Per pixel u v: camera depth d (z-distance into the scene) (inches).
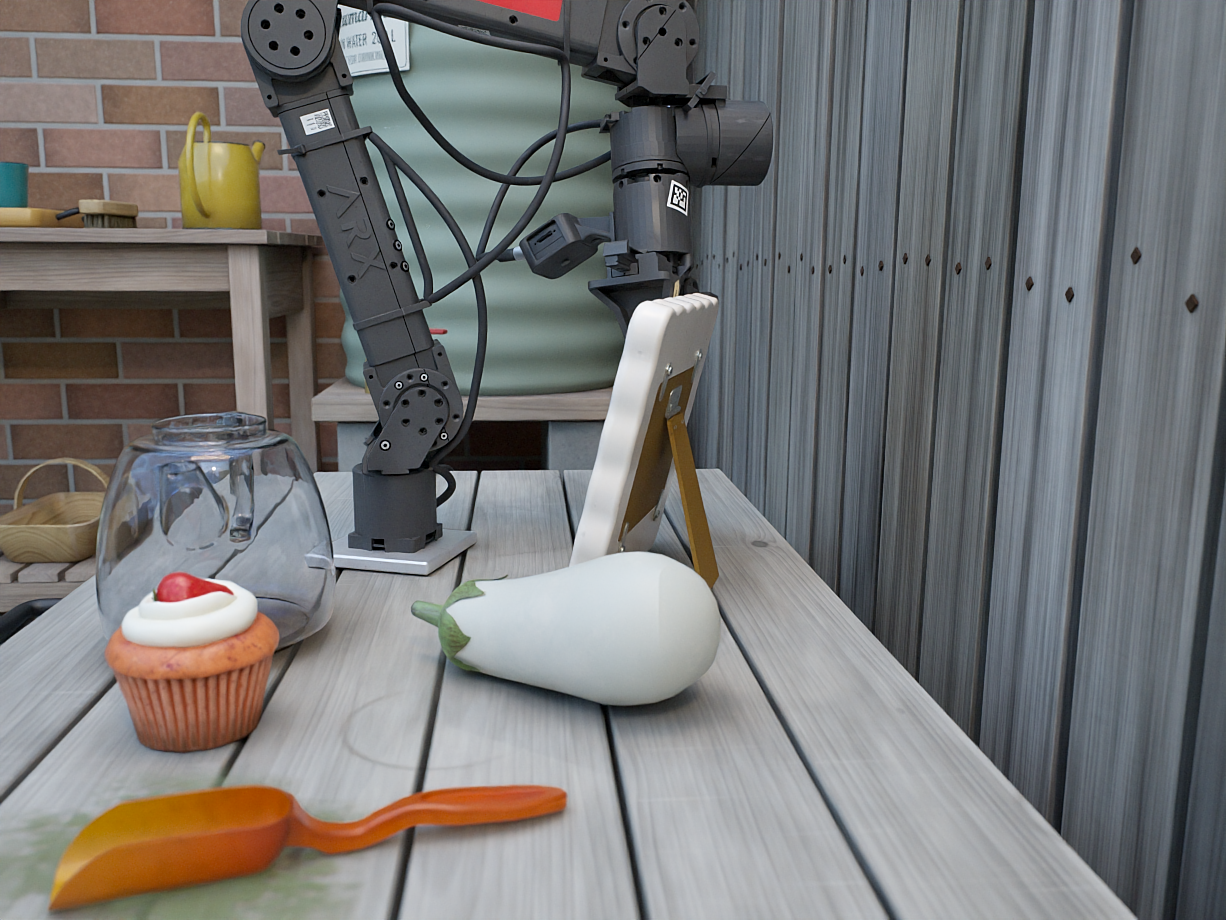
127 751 19.32
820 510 44.49
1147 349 21.12
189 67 84.91
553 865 15.81
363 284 29.43
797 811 17.41
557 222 31.54
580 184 68.07
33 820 16.84
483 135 64.91
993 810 17.49
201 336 88.90
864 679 22.88
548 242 31.75
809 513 46.19
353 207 28.99
